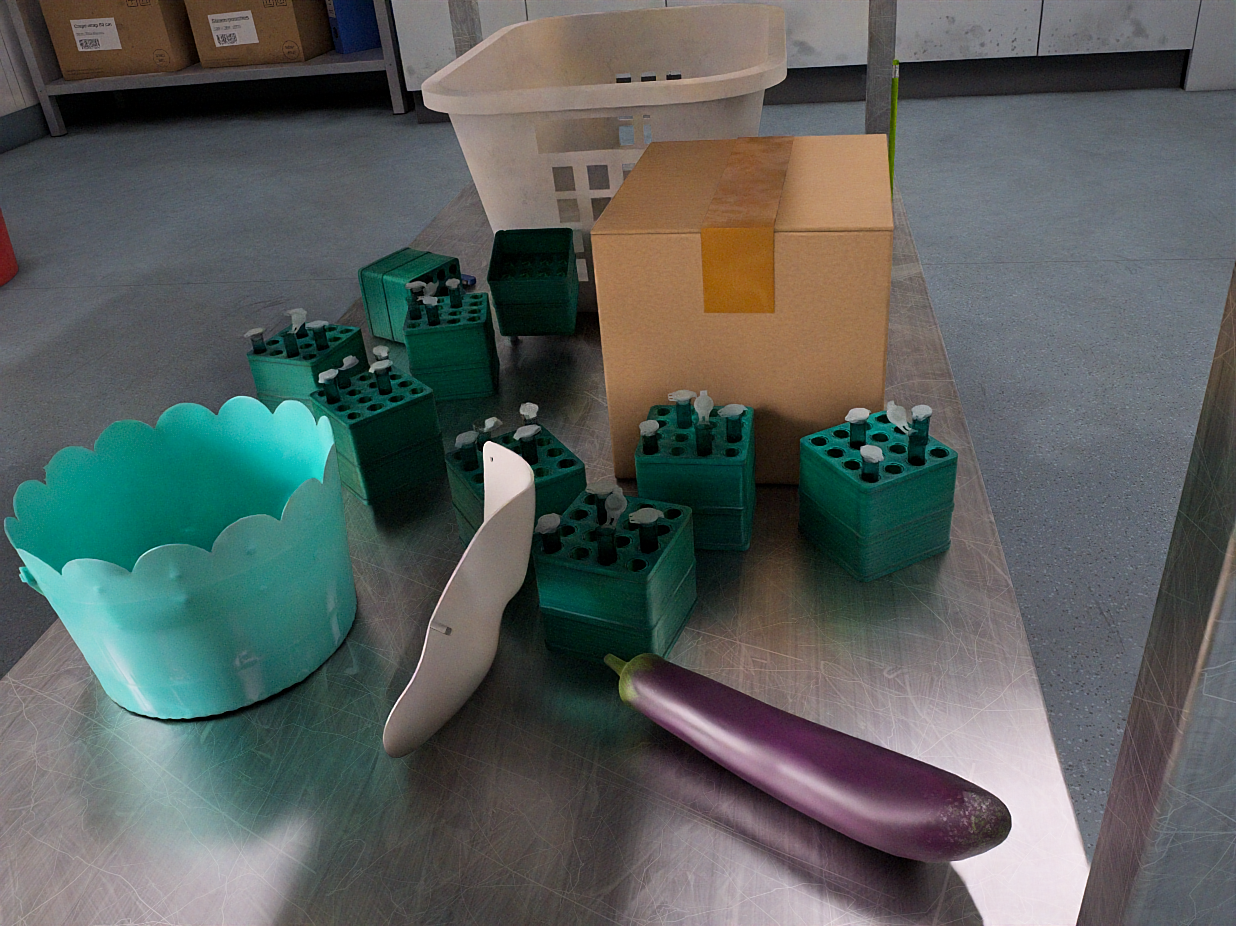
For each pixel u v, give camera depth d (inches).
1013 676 22.68
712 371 28.67
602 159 38.24
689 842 19.65
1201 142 84.10
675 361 28.75
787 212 27.17
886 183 28.67
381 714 23.38
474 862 19.67
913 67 104.31
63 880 20.04
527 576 27.10
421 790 21.33
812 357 27.82
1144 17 96.85
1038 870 18.42
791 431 29.13
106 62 125.92
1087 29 98.19
